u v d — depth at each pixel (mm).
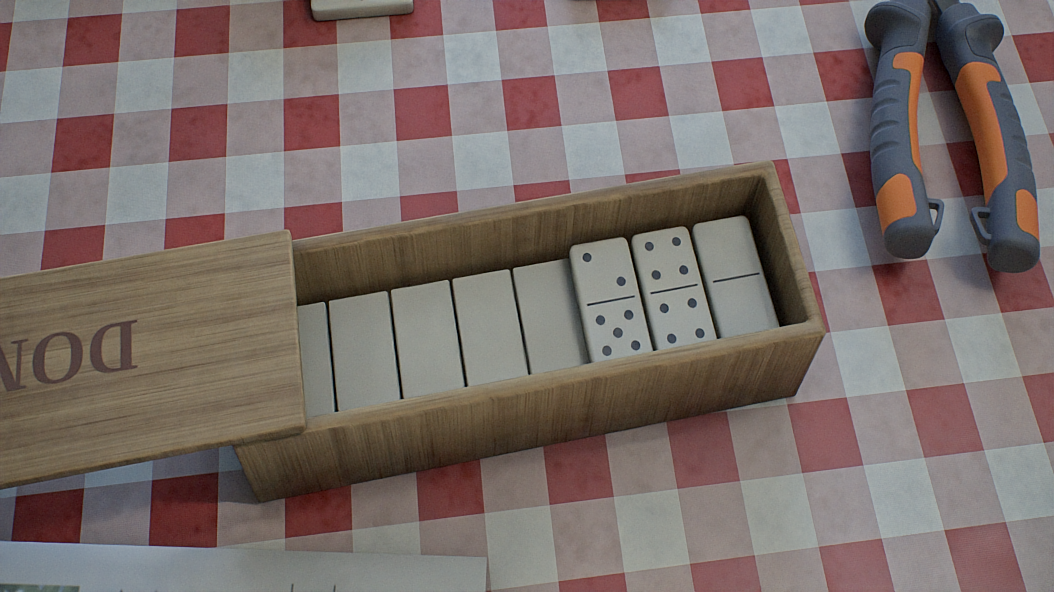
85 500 398
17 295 375
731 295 413
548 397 381
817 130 485
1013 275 456
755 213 432
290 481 390
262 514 398
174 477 403
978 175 478
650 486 409
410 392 399
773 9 516
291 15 502
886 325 443
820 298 447
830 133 485
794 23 512
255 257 385
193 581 376
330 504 401
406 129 477
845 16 515
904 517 407
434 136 476
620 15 510
